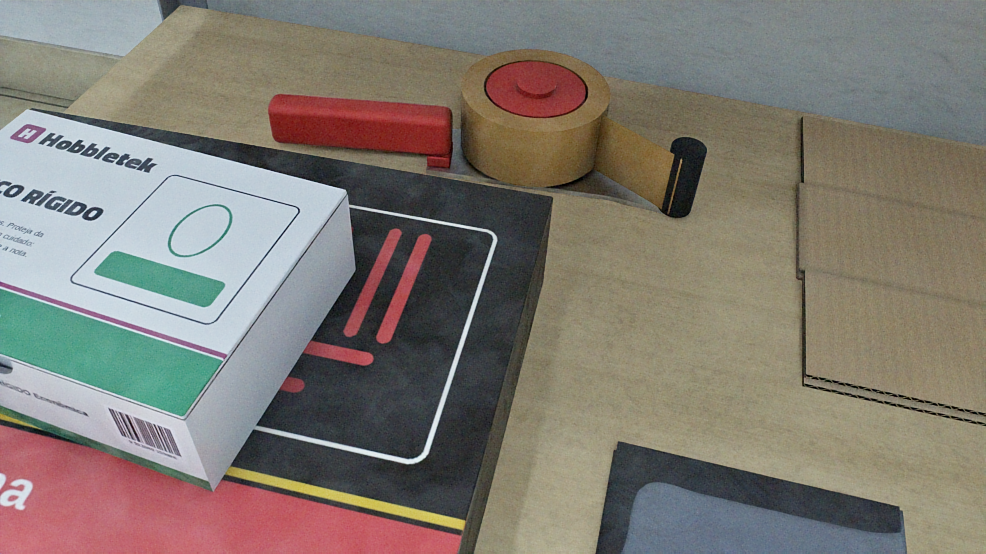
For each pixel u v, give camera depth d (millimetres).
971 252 563
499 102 584
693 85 731
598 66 742
